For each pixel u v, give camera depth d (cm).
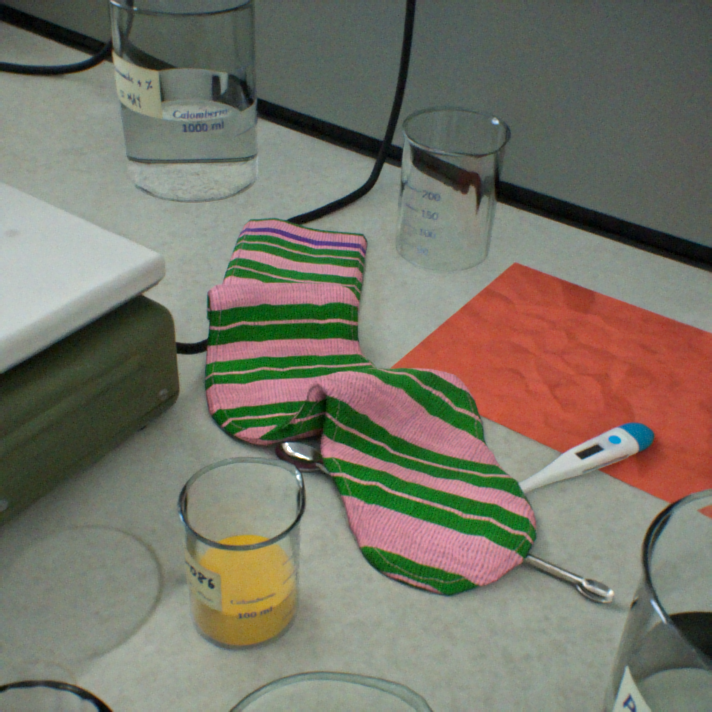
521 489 51.4
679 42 66.4
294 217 74.7
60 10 101.3
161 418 56.6
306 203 78.1
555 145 74.9
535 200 78.5
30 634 44.7
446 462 53.3
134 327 50.7
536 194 78.2
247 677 43.2
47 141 84.7
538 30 71.6
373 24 79.6
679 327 65.9
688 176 70.1
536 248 73.8
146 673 43.3
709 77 66.3
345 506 50.3
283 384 58.2
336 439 52.8
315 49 84.2
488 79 75.7
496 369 61.4
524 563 49.0
